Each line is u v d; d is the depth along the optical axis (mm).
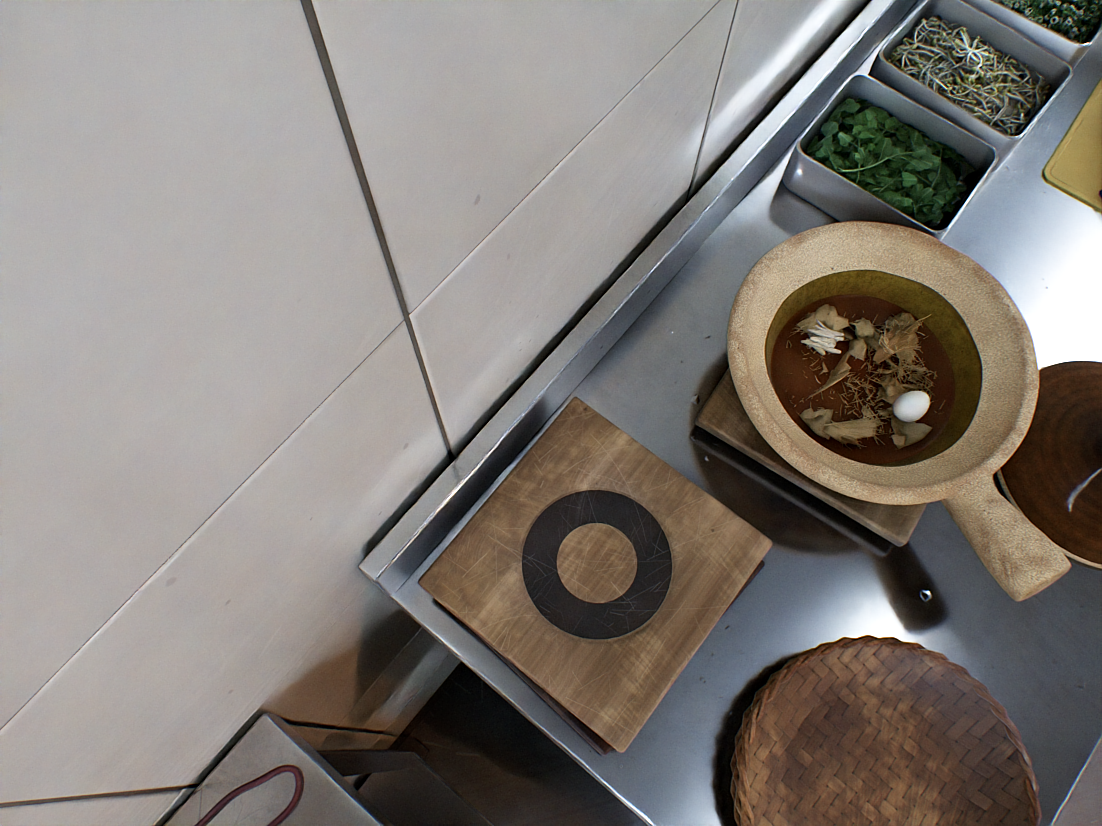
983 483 624
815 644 681
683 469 730
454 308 505
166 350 317
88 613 387
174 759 599
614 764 650
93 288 270
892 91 802
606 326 705
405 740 1311
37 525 320
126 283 280
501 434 666
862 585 698
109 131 239
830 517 717
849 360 710
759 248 805
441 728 1485
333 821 653
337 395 453
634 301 729
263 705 692
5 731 393
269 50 267
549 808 1443
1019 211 822
